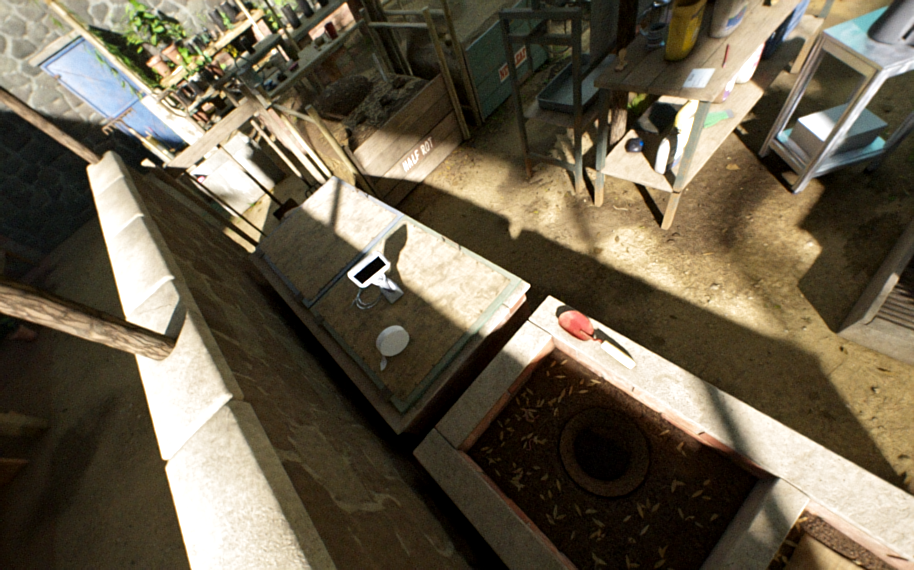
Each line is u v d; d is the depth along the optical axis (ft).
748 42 4.326
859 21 4.571
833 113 5.485
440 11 7.689
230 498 2.039
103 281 13.518
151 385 2.821
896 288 4.334
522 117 6.949
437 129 9.036
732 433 2.942
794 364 4.754
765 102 7.082
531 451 3.783
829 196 5.704
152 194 6.729
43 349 12.355
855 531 2.539
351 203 6.436
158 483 7.520
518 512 3.316
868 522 2.440
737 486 3.079
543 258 7.029
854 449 4.139
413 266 5.076
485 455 3.930
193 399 2.565
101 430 9.052
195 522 2.043
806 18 6.454
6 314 12.480
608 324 5.906
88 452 8.797
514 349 4.001
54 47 13.218
